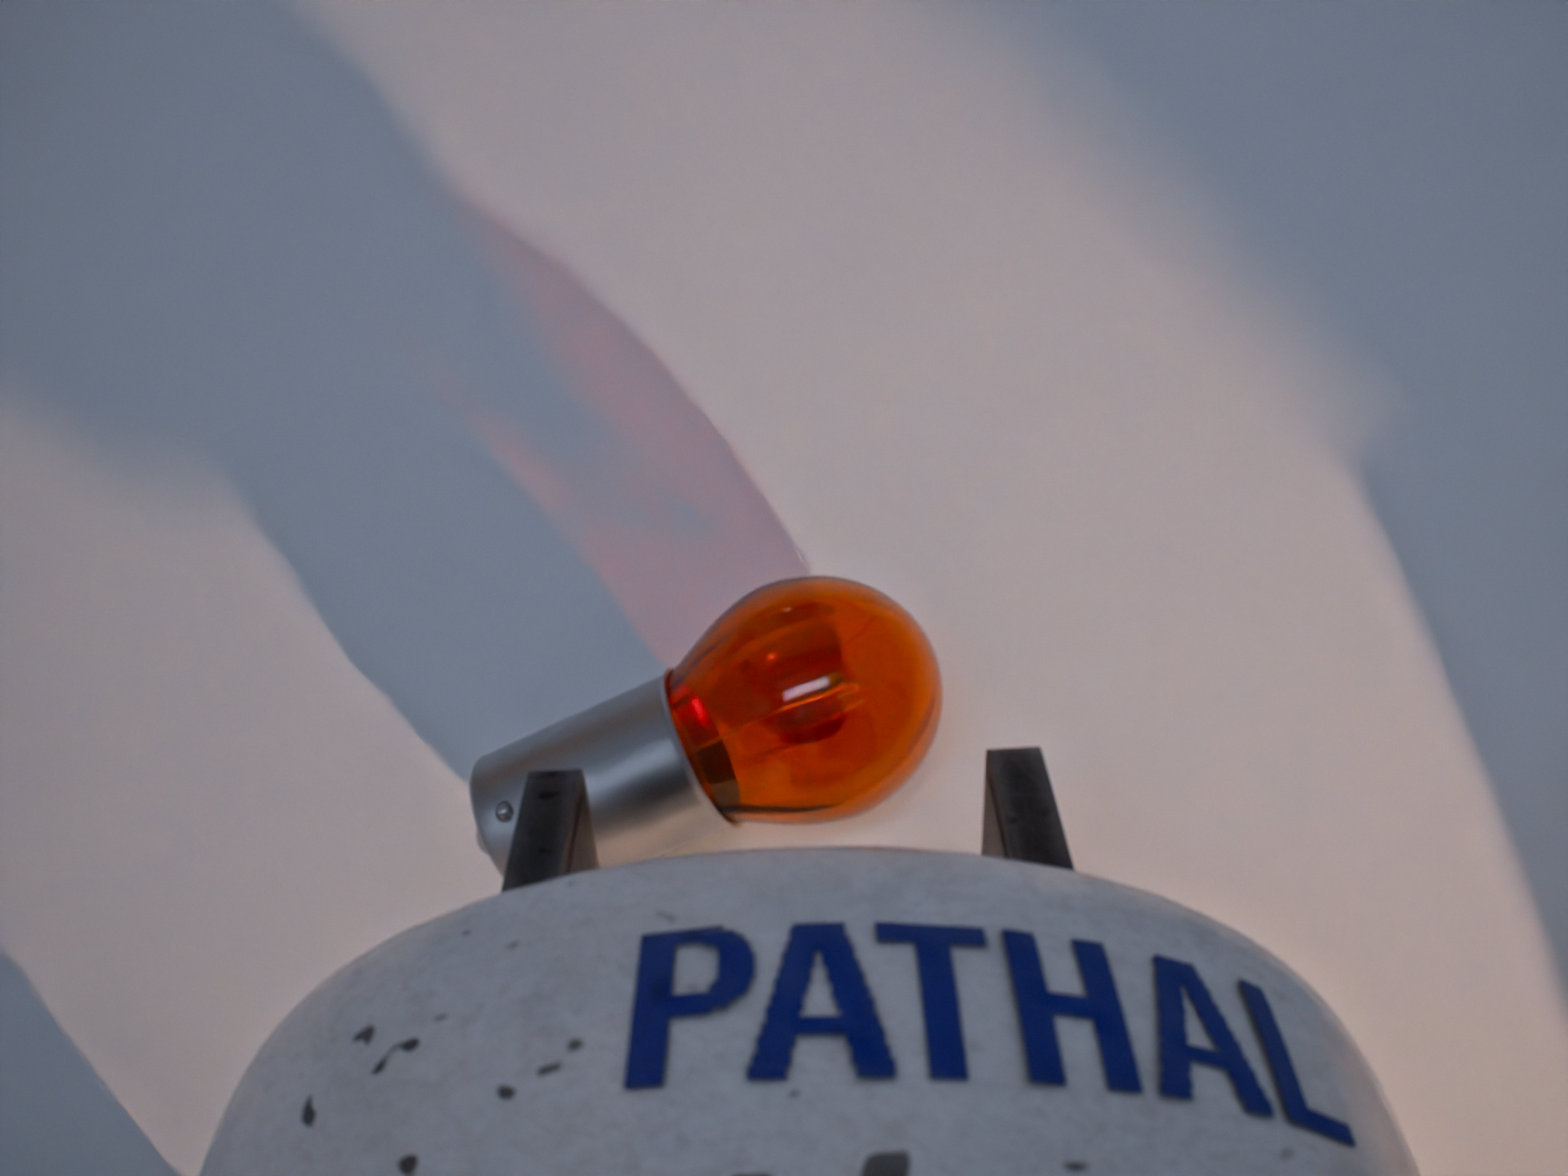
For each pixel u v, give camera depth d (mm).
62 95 178
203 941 140
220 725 146
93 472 158
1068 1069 58
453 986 66
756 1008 60
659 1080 57
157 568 153
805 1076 57
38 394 163
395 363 155
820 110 157
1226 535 137
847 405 146
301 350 158
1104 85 153
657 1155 53
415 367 155
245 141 169
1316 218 146
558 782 102
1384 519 136
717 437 147
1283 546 136
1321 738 131
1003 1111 55
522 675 143
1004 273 148
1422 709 130
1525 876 124
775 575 142
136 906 142
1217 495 139
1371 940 125
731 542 144
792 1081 56
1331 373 141
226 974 138
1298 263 144
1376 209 145
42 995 140
